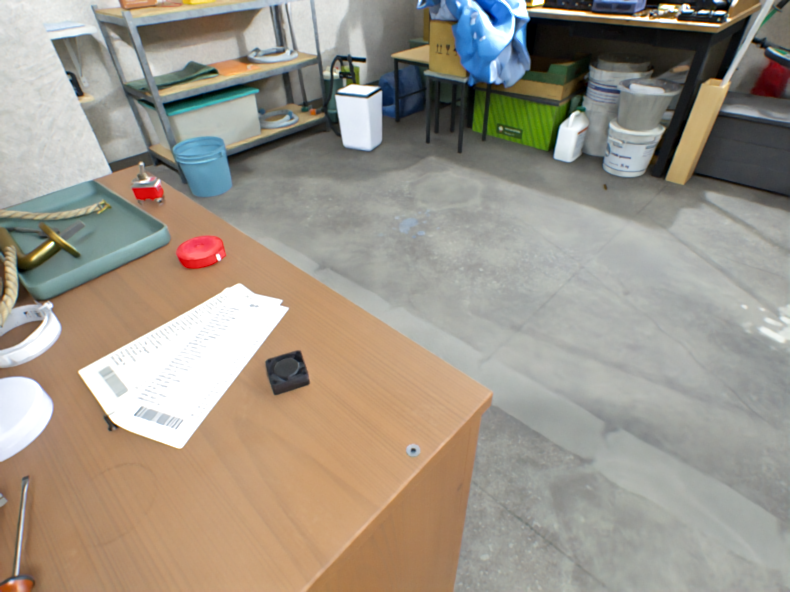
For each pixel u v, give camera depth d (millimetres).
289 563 261
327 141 3123
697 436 1264
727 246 1975
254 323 419
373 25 3704
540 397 1384
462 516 484
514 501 1141
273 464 310
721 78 2638
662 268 1869
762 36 2496
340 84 3289
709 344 1532
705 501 1122
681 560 1024
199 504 290
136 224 570
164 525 280
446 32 2545
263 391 359
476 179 2578
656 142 2416
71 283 467
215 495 294
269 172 2755
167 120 2448
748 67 2599
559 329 1613
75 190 624
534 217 2226
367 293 1809
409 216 2278
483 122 2953
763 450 1225
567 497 1144
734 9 2110
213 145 2576
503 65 2617
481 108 3046
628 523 1090
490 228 2161
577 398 1379
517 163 2728
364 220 2263
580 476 1186
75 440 330
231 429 333
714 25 2005
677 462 1204
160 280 480
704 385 1400
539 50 3367
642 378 1430
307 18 3259
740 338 1548
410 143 3040
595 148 2743
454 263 1949
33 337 391
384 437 323
